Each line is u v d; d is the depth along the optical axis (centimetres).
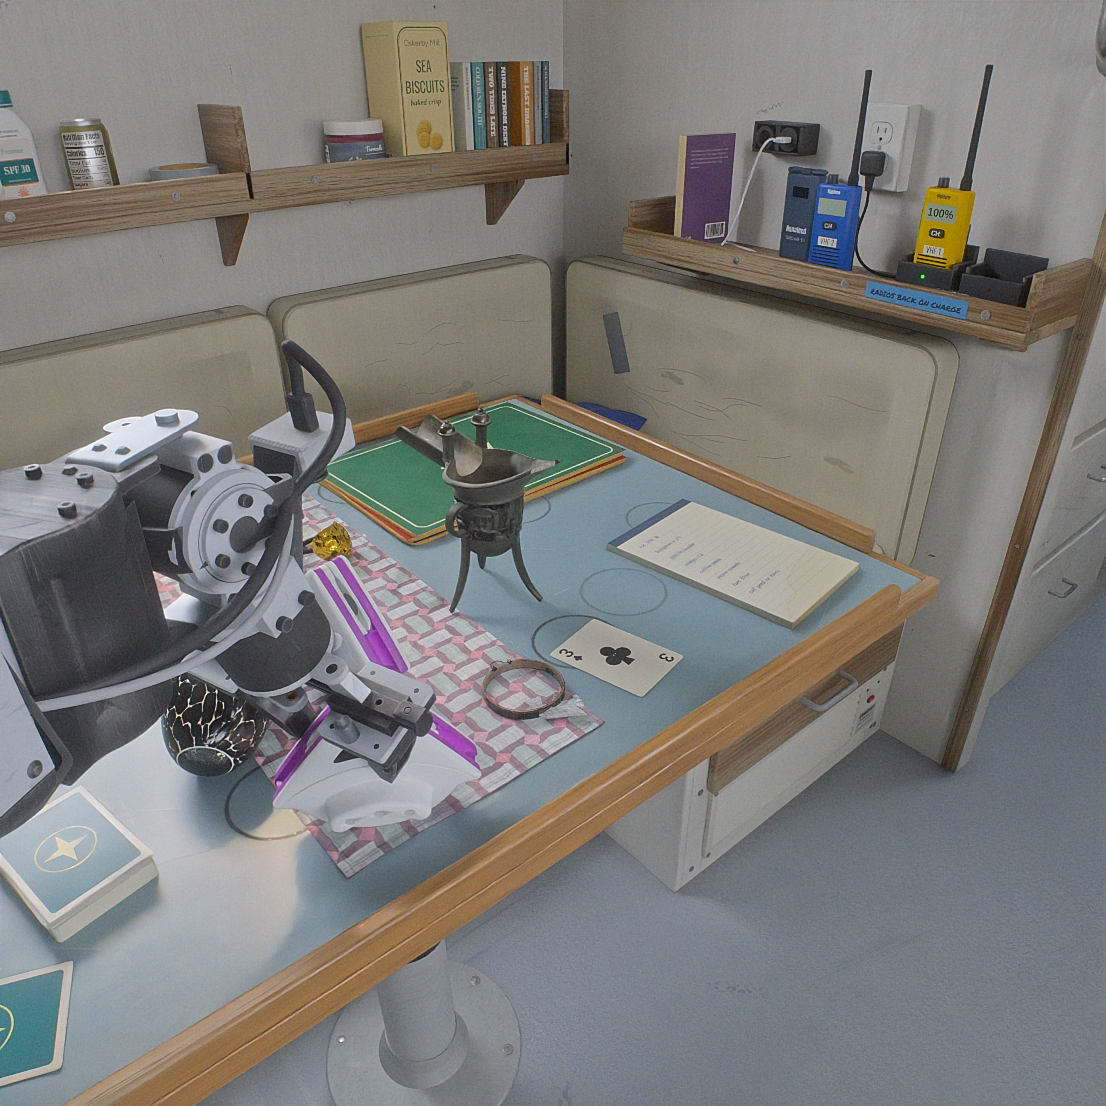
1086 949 123.5
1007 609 135.6
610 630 71.4
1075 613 193.3
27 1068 40.2
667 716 62.4
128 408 133.7
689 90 149.3
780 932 127.3
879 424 132.9
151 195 118.8
